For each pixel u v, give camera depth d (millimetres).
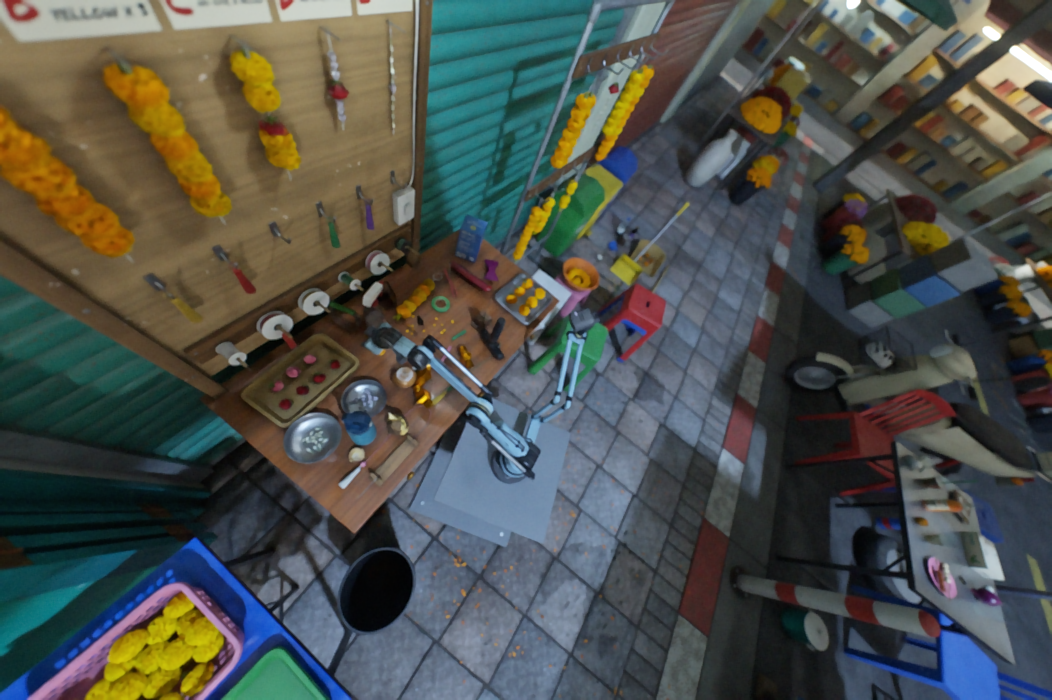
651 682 1637
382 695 1313
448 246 1500
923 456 1910
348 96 677
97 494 911
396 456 1033
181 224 588
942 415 2309
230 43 481
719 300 3326
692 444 2391
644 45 1344
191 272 659
